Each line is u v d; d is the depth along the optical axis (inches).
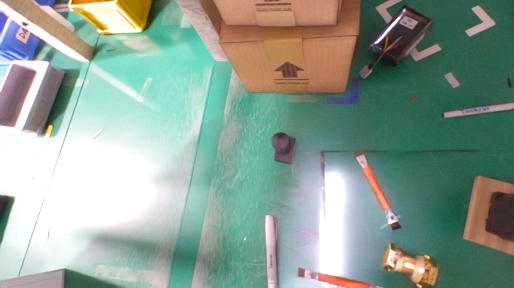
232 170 17.91
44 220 20.86
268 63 15.00
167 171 19.24
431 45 16.77
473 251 13.38
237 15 12.94
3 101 24.13
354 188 15.61
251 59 14.83
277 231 16.06
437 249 13.78
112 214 19.43
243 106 19.06
